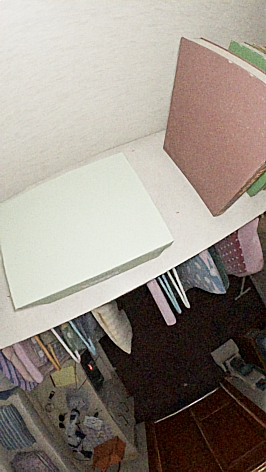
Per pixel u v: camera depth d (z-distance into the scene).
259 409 0.938
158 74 0.309
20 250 0.256
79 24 0.165
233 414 1.106
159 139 0.478
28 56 0.178
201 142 0.313
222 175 0.308
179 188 0.425
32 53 0.177
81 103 0.307
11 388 0.539
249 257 0.698
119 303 1.961
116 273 0.332
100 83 0.283
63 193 0.285
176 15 0.188
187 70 0.231
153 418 1.522
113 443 0.781
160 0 0.157
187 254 0.375
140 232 0.263
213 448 0.842
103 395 1.144
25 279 0.242
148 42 0.232
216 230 0.391
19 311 0.338
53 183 0.292
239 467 0.571
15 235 0.263
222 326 1.850
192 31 0.226
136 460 0.955
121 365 1.742
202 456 0.810
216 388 1.617
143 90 0.337
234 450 0.732
